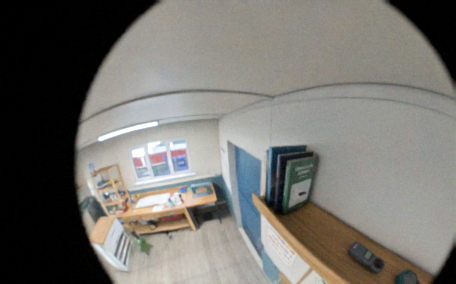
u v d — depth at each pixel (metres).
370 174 0.247
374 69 0.125
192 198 2.061
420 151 0.118
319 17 0.057
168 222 1.841
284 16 0.066
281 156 0.312
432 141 0.085
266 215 0.370
